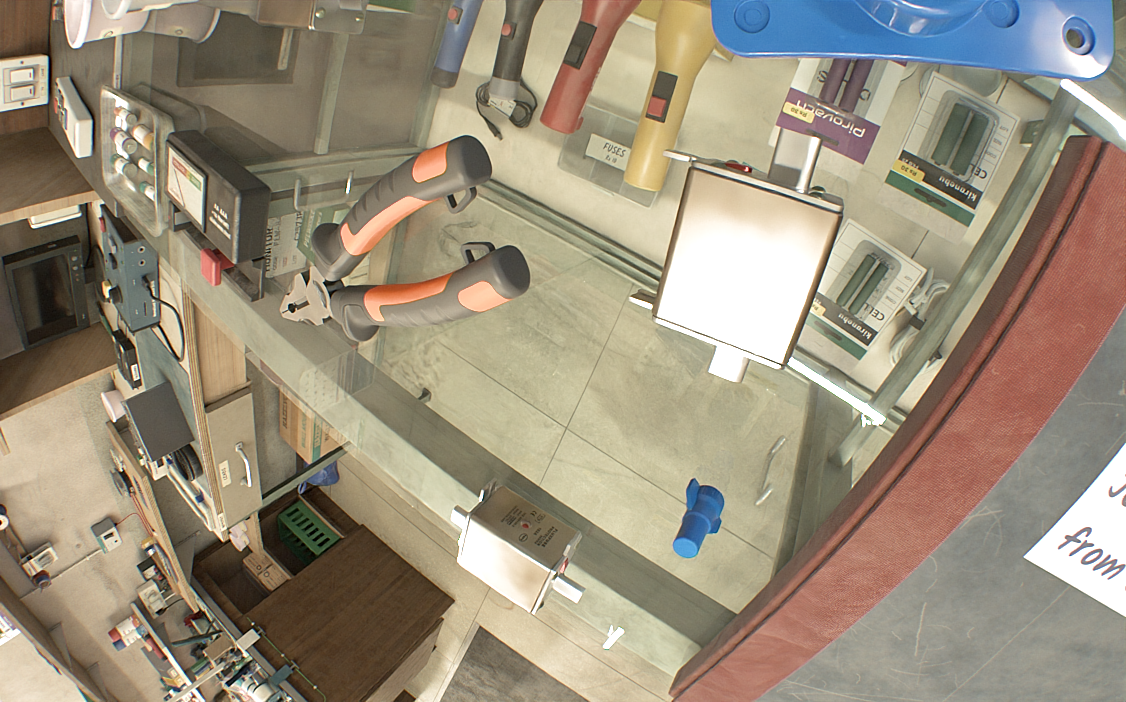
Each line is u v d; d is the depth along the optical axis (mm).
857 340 389
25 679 1062
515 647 2016
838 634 171
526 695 2153
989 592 136
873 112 325
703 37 332
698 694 221
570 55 377
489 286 185
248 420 934
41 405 957
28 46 452
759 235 134
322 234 238
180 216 318
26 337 777
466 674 2359
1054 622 124
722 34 120
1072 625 120
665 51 347
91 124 413
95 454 1176
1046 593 124
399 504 2015
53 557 1076
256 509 1119
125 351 884
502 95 442
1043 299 106
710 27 330
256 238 282
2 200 481
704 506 192
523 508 250
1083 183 93
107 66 368
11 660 995
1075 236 96
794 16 110
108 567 1356
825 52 110
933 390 141
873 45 103
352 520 2275
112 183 391
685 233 144
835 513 173
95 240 878
